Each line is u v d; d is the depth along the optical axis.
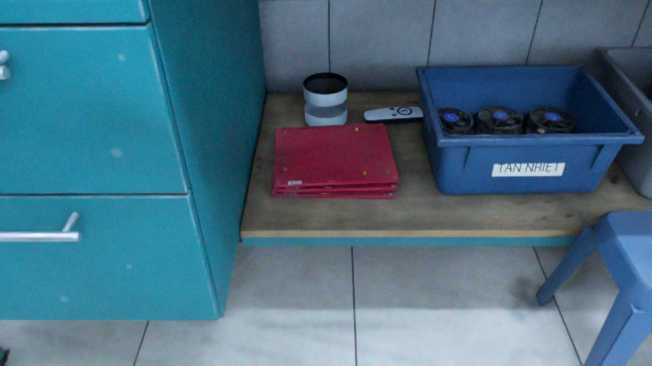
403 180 1.047
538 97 1.138
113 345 0.958
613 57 1.125
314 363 0.924
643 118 0.969
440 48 1.287
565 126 1.113
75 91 0.537
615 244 0.792
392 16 1.236
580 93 1.085
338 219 0.961
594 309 1.006
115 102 0.545
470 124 1.083
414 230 0.937
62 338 0.971
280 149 1.089
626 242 0.787
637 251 0.773
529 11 1.225
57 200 0.635
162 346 0.955
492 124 1.100
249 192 1.025
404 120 1.199
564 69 1.101
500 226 0.941
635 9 1.219
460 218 0.959
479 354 0.934
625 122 0.930
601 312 1.000
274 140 1.163
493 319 0.991
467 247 1.137
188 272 0.718
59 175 0.609
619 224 0.818
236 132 0.927
